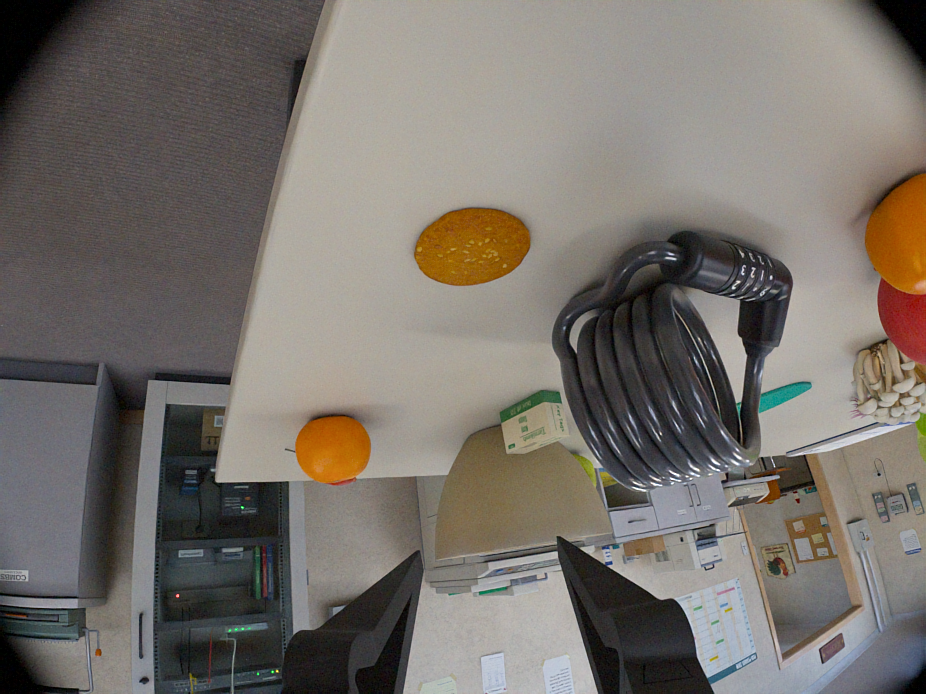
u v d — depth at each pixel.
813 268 0.261
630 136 0.156
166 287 1.352
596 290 0.231
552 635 2.777
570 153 0.160
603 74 0.132
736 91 0.142
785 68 0.134
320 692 0.117
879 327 0.375
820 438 1.033
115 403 1.984
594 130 0.152
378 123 0.138
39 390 1.528
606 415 0.223
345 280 0.211
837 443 1.101
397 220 0.179
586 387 0.229
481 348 0.300
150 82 0.779
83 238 1.100
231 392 0.323
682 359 0.201
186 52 0.745
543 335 0.295
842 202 0.203
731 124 0.155
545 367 0.347
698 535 3.066
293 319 0.235
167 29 0.698
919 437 0.688
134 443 2.120
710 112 0.149
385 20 0.110
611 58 0.128
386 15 0.109
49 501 1.418
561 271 0.229
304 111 0.131
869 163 0.179
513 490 0.414
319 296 0.219
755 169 0.177
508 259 0.206
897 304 0.245
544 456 0.442
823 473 5.280
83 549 1.456
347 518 2.485
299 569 1.774
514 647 2.632
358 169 0.154
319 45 0.117
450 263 0.202
